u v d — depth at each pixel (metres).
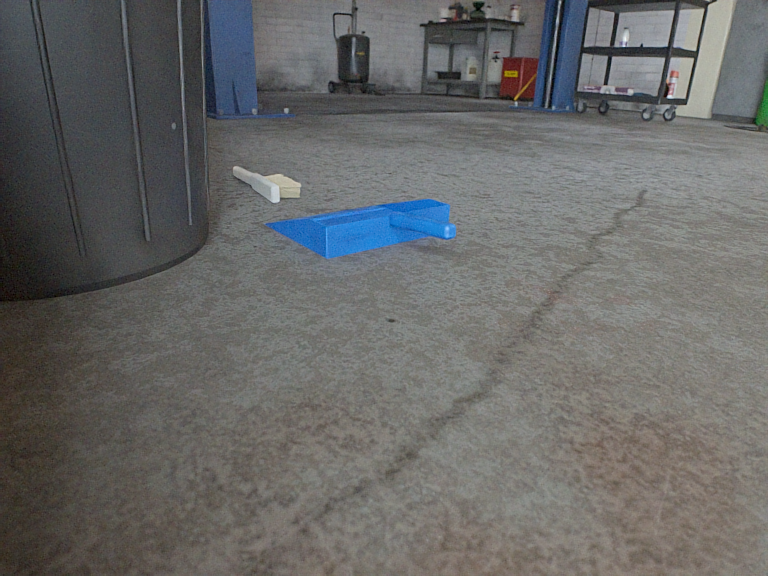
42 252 0.541
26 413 0.378
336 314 0.554
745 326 0.555
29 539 0.275
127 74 0.528
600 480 0.334
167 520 0.293
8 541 0.272
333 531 0.292
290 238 0.793
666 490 0.326
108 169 0.549
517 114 3.657
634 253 0.782
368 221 0.737
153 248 0.627
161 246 0.637
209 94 2.767
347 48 5.734
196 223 0.701
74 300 0.566
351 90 5.872
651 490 0.326
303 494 0.317
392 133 2.208
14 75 0.462
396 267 0.692
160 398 0.404
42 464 0.329
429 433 0.376
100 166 0.541
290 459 0.346
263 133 2.089
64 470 0.326
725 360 0.484
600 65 5.256
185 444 0.355
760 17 3.978
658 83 4.792
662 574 0.268
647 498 0.320
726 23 4.178
